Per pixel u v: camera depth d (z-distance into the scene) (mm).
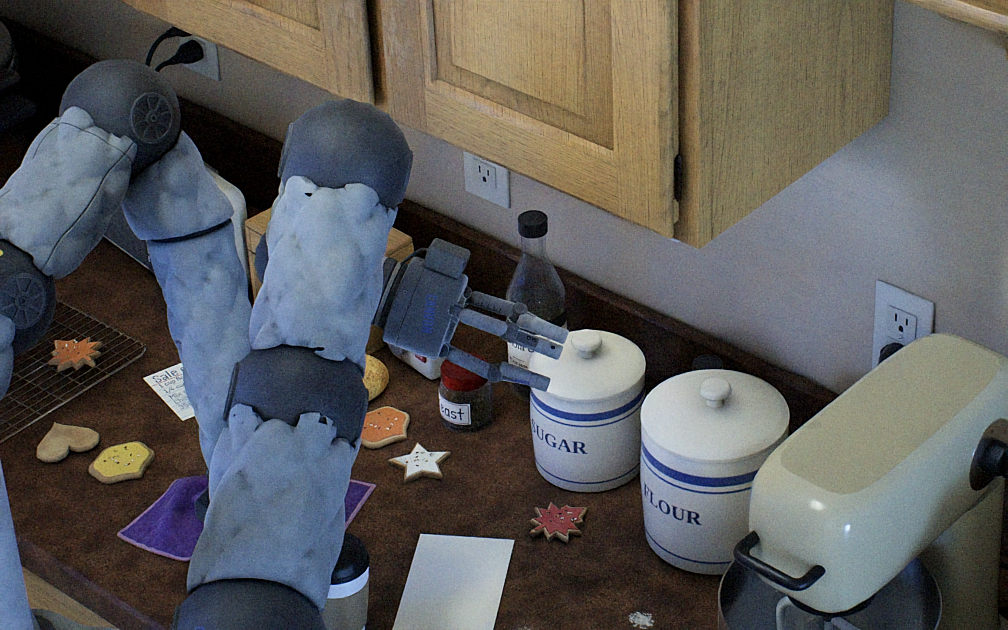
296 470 1647
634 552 2390
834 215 2357
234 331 1992
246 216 2739
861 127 2213
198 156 1974
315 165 1723
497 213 2708
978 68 2157
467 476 2499
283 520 1628
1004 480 2137
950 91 2191
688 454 2281
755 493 1959
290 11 2263
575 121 2059
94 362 2644
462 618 2303
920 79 2208
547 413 2433
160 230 1954
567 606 2320
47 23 3165
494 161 2145
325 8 2211
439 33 2132
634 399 2436
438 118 2171
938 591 2054
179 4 2364
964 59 2164
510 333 2057
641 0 1931
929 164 2246
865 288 2372
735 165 2049
